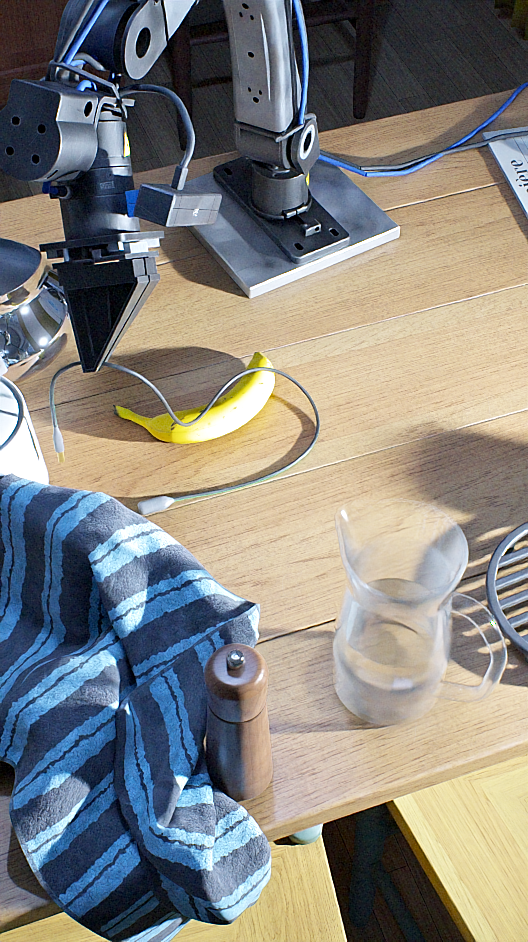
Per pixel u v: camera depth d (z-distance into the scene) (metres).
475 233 1.564
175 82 2.760
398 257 1.537
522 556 1.246
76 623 1.158
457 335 1.456
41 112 1.004
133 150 2.888
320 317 1.474
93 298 1.124
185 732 1.082
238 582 1.247
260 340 1.451
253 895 1.087
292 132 1.428
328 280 1.512
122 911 1.077
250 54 1.351
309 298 1.493
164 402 1.189
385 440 1.359
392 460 1.342
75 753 1.054
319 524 1.290
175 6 1.094
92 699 1.073
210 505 1.305
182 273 1.520
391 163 1.648
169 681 1.115
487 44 3.145
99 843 1.073
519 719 1.155
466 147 1.659
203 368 1.424
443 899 1.376
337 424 1.373
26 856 1.043
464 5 3.252
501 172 1.636
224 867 1.074
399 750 1.136
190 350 1.441
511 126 1.696
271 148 1.445
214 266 1.527
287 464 1.339
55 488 1.143
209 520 1.294
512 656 1.196
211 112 2.976
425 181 1.625
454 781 1.446
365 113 2.973
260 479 1.322
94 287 1.122
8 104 1.013
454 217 1.582
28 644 1.194
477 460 1.342
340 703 1.165
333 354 1.437
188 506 1.305
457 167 1.643
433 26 3.194
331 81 3.051
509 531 1.285
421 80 3.053
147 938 1.136
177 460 1.342
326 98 3.009
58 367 1.425
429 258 1.536
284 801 1.106
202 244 1.548
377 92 3.023
